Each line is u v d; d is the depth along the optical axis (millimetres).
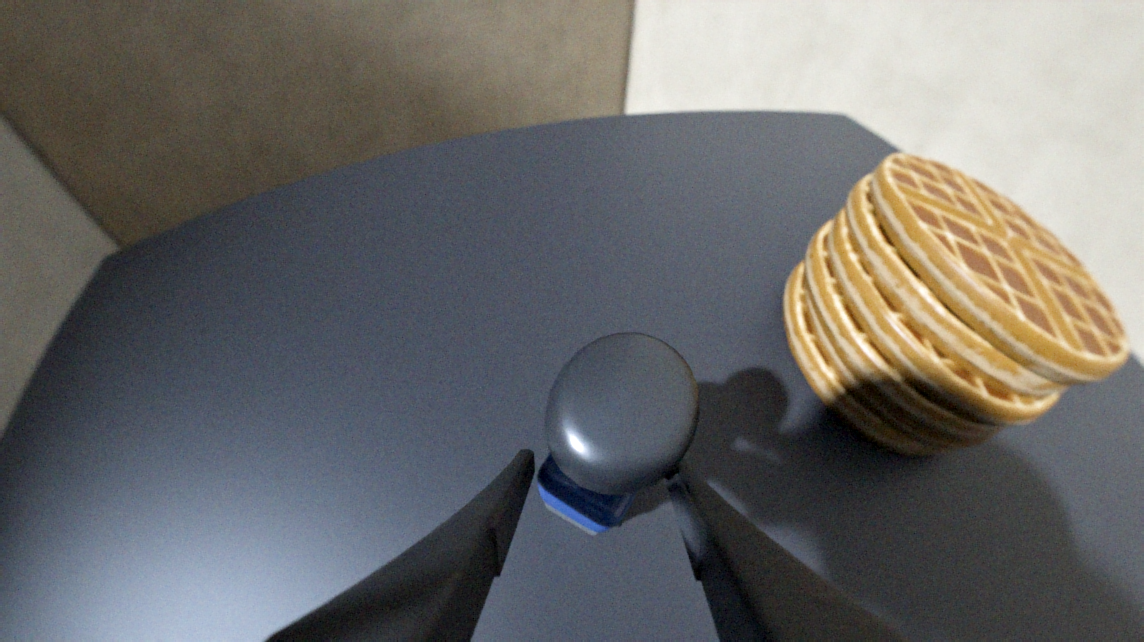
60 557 112
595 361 93
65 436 162
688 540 70
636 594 137
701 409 193
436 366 212
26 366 688
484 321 232
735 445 179
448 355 217
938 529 135
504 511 74
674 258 267
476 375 208
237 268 273
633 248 274
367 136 1370
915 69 437
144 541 131
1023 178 327
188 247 300
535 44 1282
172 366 207
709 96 1038
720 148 386
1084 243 263
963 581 115
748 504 159
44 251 800
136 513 140
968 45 337
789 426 183
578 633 127
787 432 181
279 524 150
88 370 201
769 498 159
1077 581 95
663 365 91
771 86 788
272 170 1311
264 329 230
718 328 227
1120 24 152
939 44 379
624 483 78
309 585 133
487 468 175
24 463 142
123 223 1140
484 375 208
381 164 371
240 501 154
